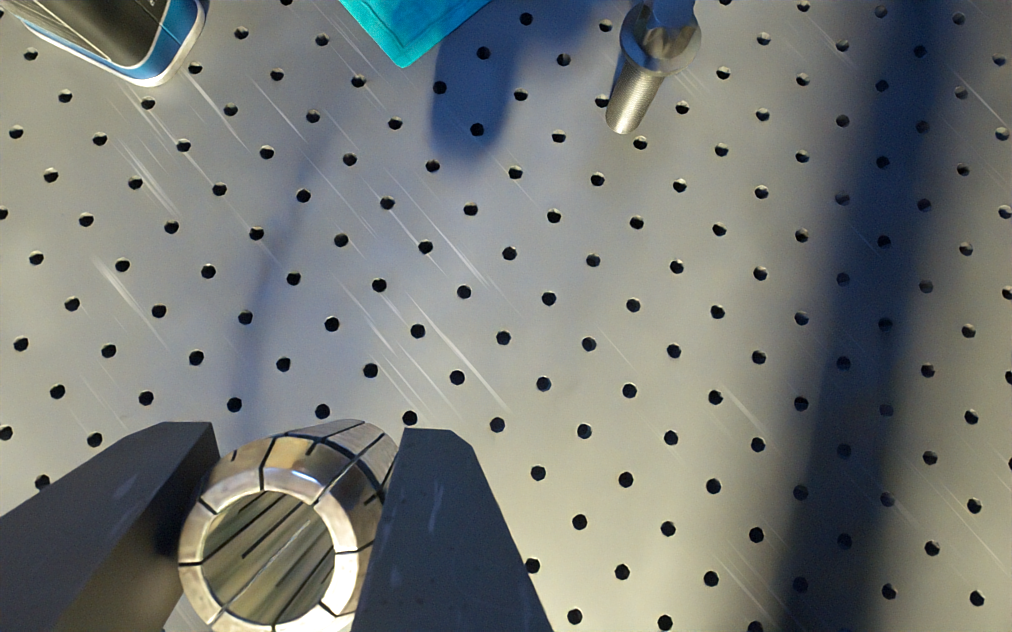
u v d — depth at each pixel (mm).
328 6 236
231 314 220
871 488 216
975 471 218
